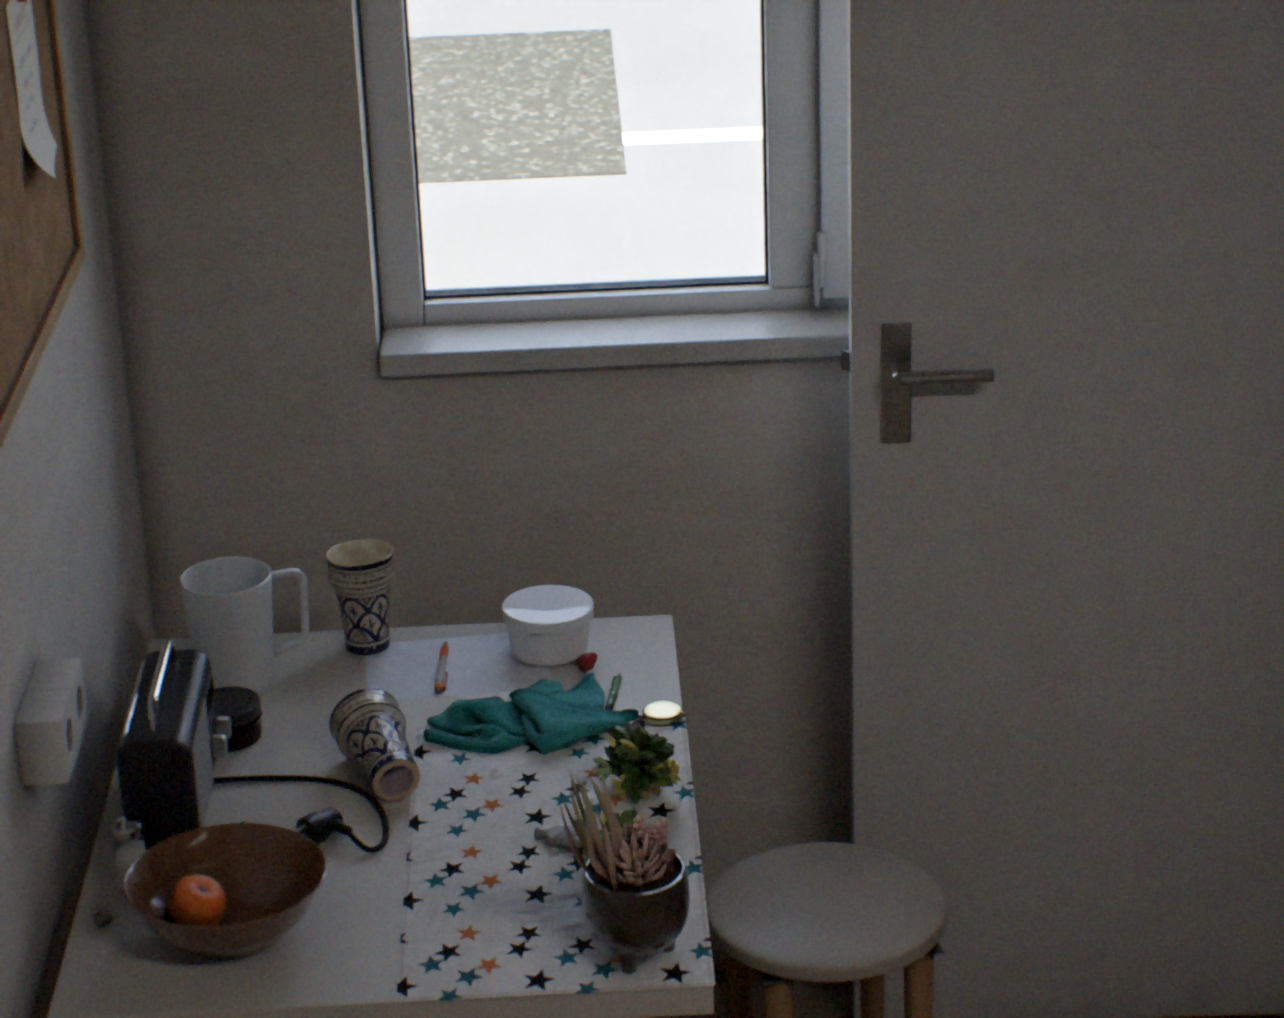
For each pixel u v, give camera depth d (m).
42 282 3.284
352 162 3.868
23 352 3.152
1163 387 3.826
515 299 4.065
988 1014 4.217
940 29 3.630
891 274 3.760
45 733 3.085
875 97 3.665
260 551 4.089
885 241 3.742
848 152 3.727
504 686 3.643
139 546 4.009
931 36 3.634
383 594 3.709
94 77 3.807
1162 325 3.791
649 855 3.005
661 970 3.026
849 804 4.294
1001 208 3.725
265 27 3.790
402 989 3.008
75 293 3.585
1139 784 4.066
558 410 4.023
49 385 3.380
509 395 4.011
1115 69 3.653
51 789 3.277
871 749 4.040
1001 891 4.134
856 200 3.719
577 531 4.098
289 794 3.403
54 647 3.335
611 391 4.015
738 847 4.315
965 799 4.073
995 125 3.681
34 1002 3.123
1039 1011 4.216
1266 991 4.205
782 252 4.050
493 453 4.045
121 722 3.786
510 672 3.679
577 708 3.539
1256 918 4.155
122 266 3.912
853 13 3.621
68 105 3.597
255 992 3.013
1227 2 3.619
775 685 4.209
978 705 4.014
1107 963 4.184
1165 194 3.719
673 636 3.761
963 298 3.774
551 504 4.080
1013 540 3.913
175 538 4.076
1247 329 3.794
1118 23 3.629
